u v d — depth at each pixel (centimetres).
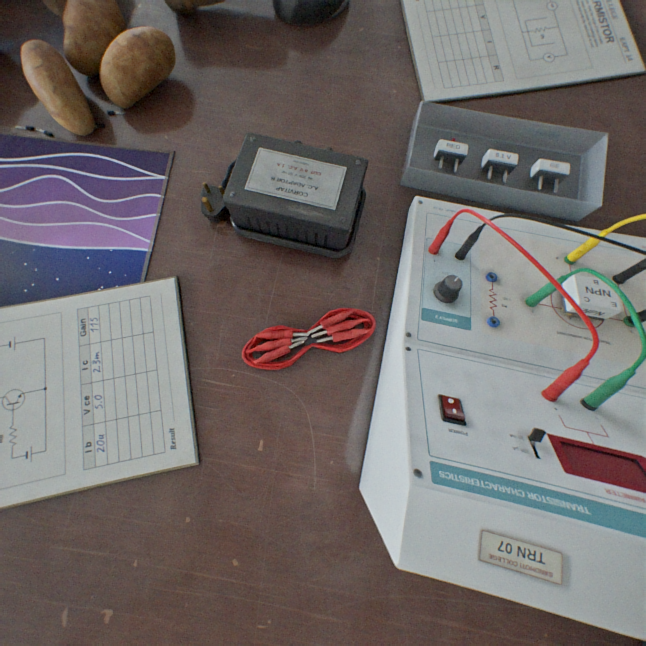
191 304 36.5
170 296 36.1
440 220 34.5
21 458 32.4
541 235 34.4
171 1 42.7
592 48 44.3
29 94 42.6
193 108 42.4
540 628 29.9
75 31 39.3
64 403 33.6
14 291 36.5
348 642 29.5
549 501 18.6
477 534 17.6
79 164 40.2
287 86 43.4
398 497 19.3
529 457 20.6
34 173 39.9
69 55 40.2
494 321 29.2
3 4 45.6
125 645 29.4
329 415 33.9
